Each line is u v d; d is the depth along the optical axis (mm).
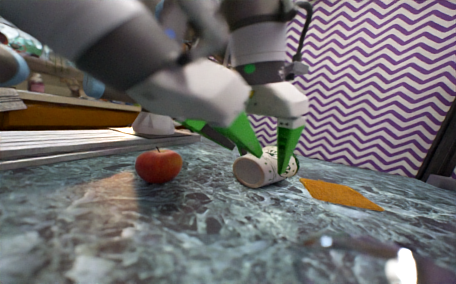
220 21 175
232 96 94
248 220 166
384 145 493
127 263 104
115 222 139
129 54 79
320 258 129
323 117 560
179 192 206
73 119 804
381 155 497
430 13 432
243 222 162
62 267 97
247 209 187
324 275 114
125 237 125
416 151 465
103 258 106
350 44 511
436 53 429
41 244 110
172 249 119
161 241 125
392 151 481
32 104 672
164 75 88
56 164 244
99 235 124
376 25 481
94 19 67
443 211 253
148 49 82
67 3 62
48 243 111
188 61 75
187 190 214
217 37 56
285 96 160
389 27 468
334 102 543
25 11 61
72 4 62
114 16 70
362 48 500
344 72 524
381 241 160
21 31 70
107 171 242
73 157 266
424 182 429
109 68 82
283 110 165
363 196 264
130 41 77
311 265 121
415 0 440
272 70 164
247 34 150
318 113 563
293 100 159
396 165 481
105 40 72
